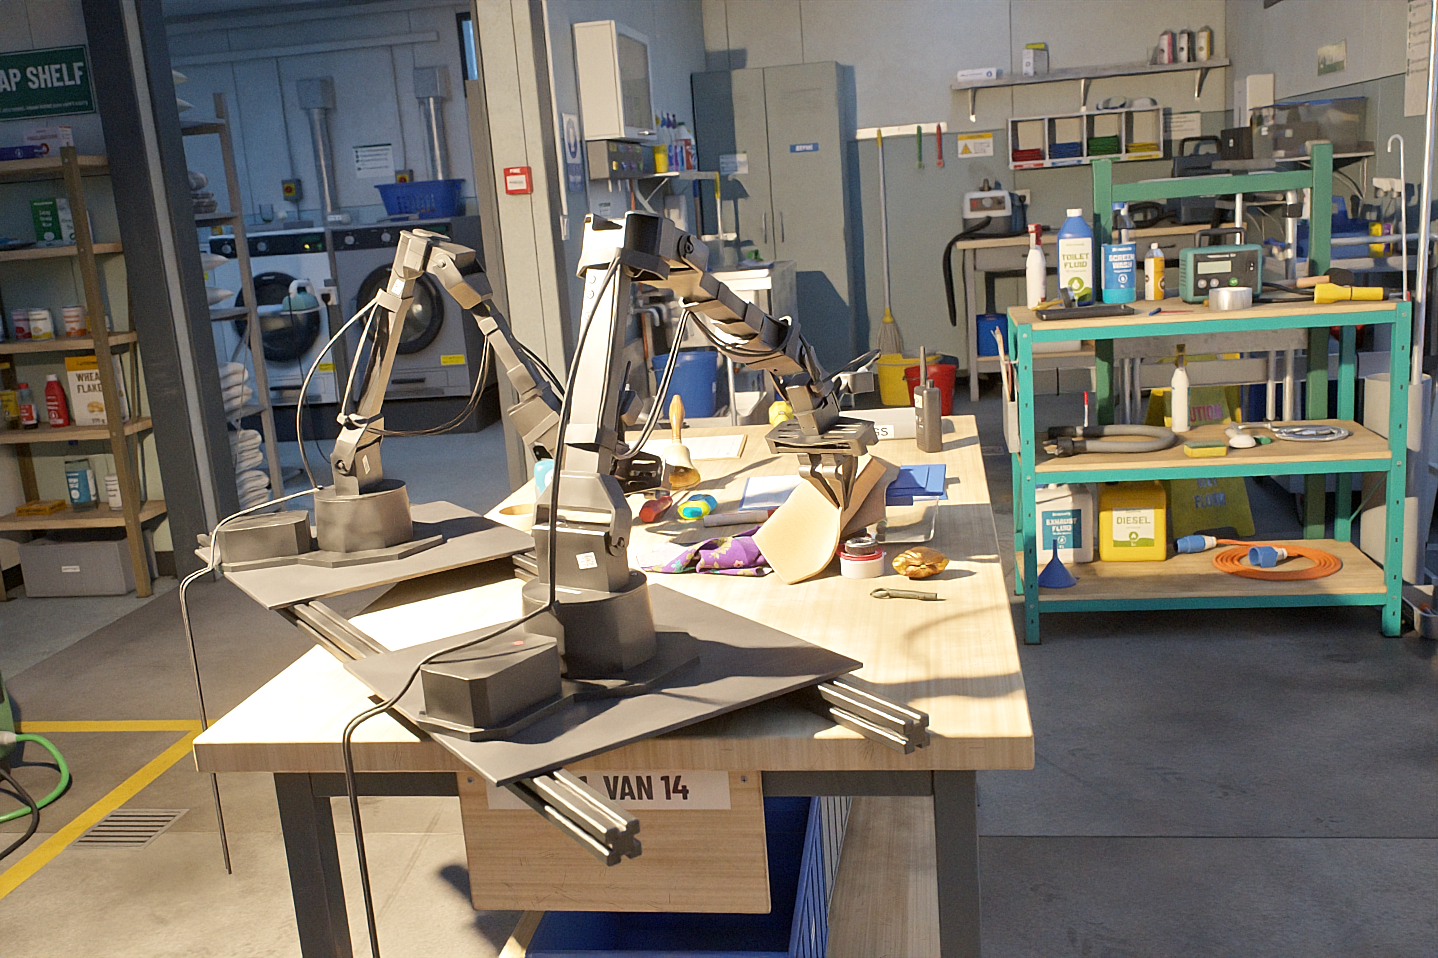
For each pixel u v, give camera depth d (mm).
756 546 1726
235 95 8498
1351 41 5320
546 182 4564
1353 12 5281
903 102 7886
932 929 1864
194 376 4921
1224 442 3535
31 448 5101
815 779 1264
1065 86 7729
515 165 4574
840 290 7570
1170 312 3495
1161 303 3733
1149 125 7697
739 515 1968
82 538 5102
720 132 7477
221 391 5064
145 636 4381
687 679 1260
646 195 6174
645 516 2019
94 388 4834
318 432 7995
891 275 8119
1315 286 3838
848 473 1668
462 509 2045
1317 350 3876
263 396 5523
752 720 1246
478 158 5599
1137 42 7618
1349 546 3873
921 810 2214
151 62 4693
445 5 8143
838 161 7414
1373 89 5081
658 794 1279
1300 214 3833
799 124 7402
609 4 5597
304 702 1382
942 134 7893
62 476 5107
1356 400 5441
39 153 4626
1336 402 5295
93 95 4742
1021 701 1241
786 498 2096
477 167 5608
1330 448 3514
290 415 7998
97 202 4837
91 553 4870
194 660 1751
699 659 1298
